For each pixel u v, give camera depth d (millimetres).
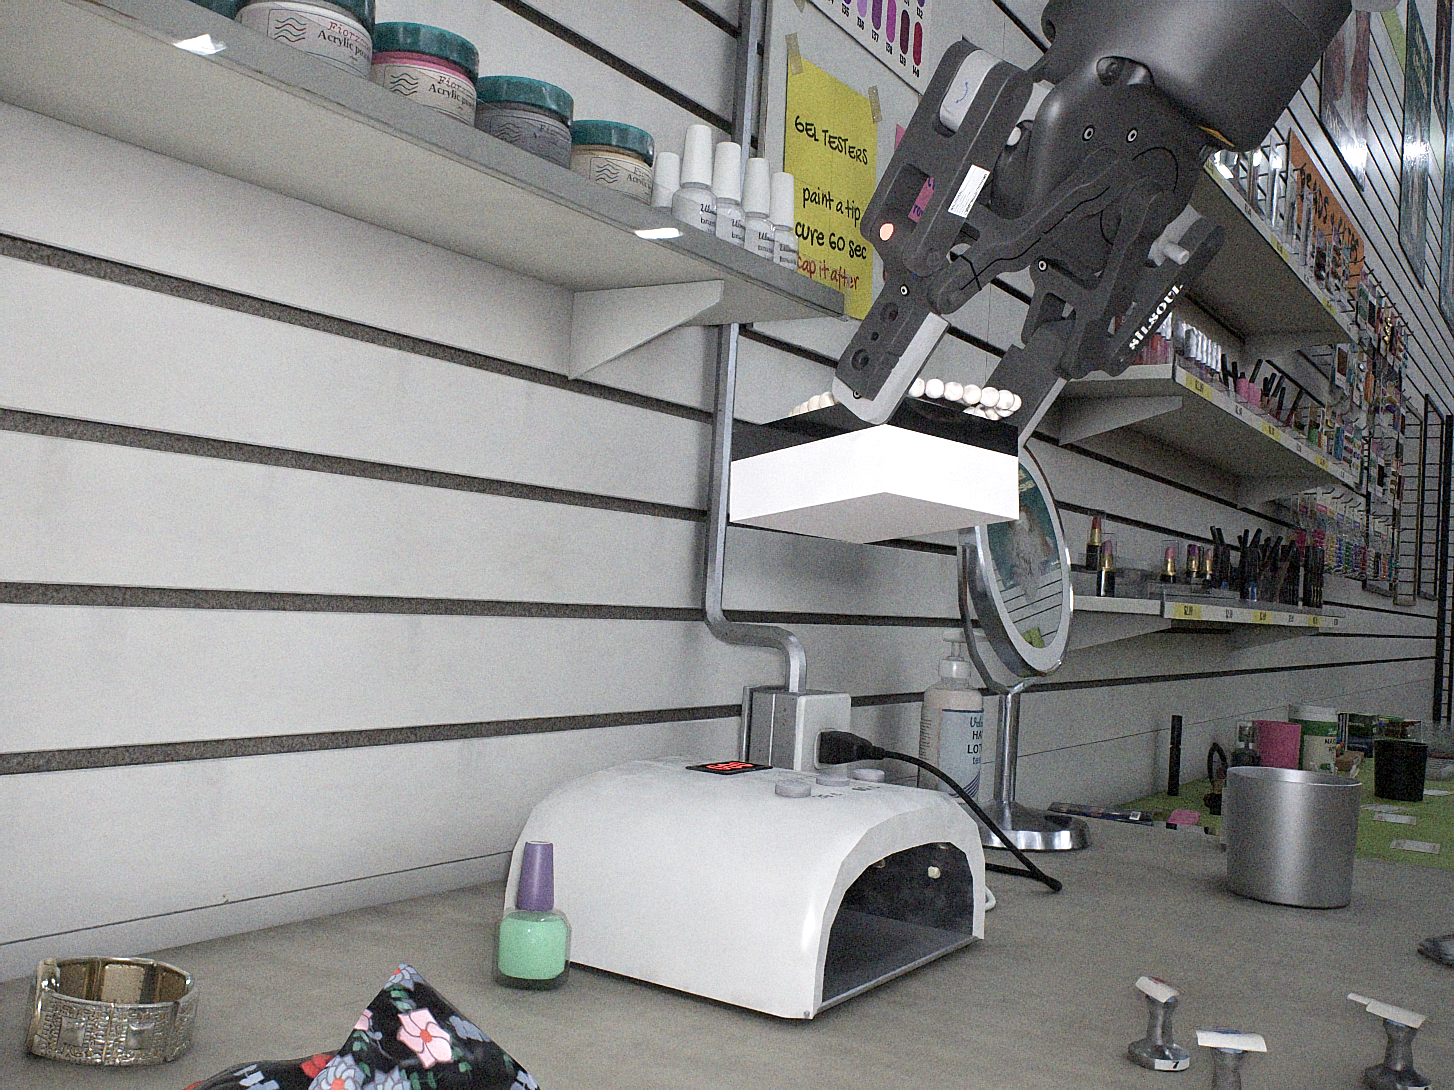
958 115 360
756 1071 546
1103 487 1839
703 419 1064
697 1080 532
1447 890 1016
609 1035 578
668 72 990
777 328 1108
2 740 596
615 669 960
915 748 1373
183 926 675
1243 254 1928
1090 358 441
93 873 634
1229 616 1725
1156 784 2098
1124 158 382
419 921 745
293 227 718
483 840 853
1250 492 2450
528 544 880
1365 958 792
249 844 707
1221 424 1817
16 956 604
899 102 1277
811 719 952
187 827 675
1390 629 4198
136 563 648
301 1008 587
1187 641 2221
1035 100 371
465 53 639
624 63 953
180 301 663
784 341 1122
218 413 683
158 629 659
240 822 702
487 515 847
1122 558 1918
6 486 594
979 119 355
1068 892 929
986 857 1040
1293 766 2305
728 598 1078
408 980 405
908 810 682
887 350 392
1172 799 2023
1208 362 1856
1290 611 2271
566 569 912
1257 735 2326
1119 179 386
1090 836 1120
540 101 688
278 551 716
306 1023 568
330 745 766
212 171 675
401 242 781
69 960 546
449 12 806
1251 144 386
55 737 616
